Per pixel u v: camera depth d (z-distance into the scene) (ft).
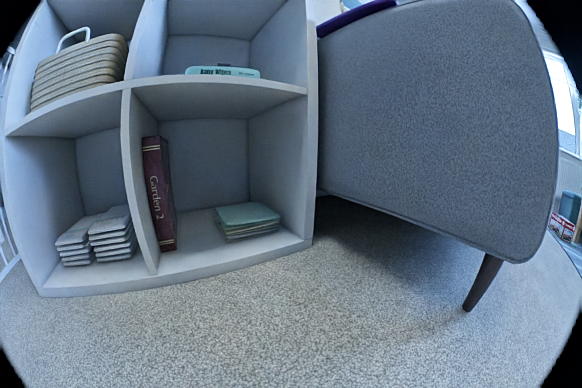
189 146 1.914
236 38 1.711
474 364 0.274
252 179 2.317
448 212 0.662
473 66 0.341
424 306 0.777
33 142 0.384
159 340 0.593
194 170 2.025
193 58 1.572
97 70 0.493
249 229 1.476
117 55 0.561
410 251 1.390
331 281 1.126
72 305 0.511
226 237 1.444
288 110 1.383
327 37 1.083
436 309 0.724
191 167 1.996
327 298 0.978
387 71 0.776
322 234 1.798
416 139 0.759
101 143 1.310
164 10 0.737
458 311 0.639
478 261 1.014
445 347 0.465
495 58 0.209
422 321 0.679
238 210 1.732
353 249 1.504
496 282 0.686
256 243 1.430
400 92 0.760
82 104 0.500
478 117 0.426
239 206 1.818
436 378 0.333
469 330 0.477
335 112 1.228
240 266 1.240
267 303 0.948
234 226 1.421
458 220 0.618
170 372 0.449
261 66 1.671
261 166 2.010
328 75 1.186
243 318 0.831
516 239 0.320
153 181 1.053
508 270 0.720
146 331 0.616
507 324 0.320
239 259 1.220
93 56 0.422
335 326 0.774
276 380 0.503
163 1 0.597
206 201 2.204
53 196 0.740
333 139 1.302
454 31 0.322
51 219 0.689
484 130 0.417
